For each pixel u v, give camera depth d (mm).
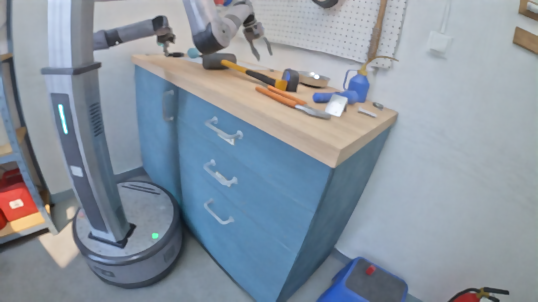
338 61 866
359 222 980
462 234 650
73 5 325
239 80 707
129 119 1233
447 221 691
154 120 981
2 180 583
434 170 703
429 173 718
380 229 910
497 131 514
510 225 505
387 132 777
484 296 468
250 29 812
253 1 1044
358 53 779
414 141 737
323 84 808
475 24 477
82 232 659
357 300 696
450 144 644
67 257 729
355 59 794
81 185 535
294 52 996
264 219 573
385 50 706
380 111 687
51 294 538
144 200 920
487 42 468
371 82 797
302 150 409
